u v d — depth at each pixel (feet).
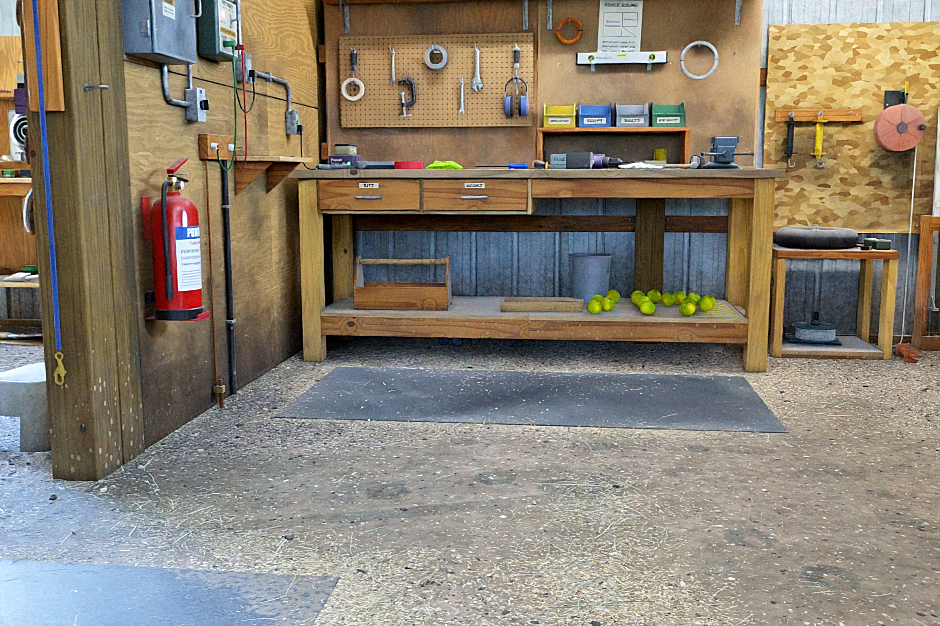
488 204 13.381
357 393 12.094
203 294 11.017
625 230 15.854
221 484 8.577
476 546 7.142
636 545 7.154
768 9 15.178
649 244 15.388
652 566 6.772
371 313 13.903
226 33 10.893
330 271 16.718
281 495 8.280
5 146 16.426
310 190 13.726
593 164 14.008
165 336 10.015
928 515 7.768
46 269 8.371
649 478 8.718
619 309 14.262
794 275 15.759
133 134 9.224
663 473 8.863
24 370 10.144
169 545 7.168
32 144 8.209
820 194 15.327
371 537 7.323
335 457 9.391
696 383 12.641
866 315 15.233
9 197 16.562
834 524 7.571
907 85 14.679
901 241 15.471
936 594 6.313
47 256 8.351
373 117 15.498
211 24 10.627
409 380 12.851
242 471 8.955
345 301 15.205
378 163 13.982
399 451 9.585
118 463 9.017
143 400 9.528
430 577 6.598
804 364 13.923
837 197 15.303
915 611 6.068
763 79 15.221
